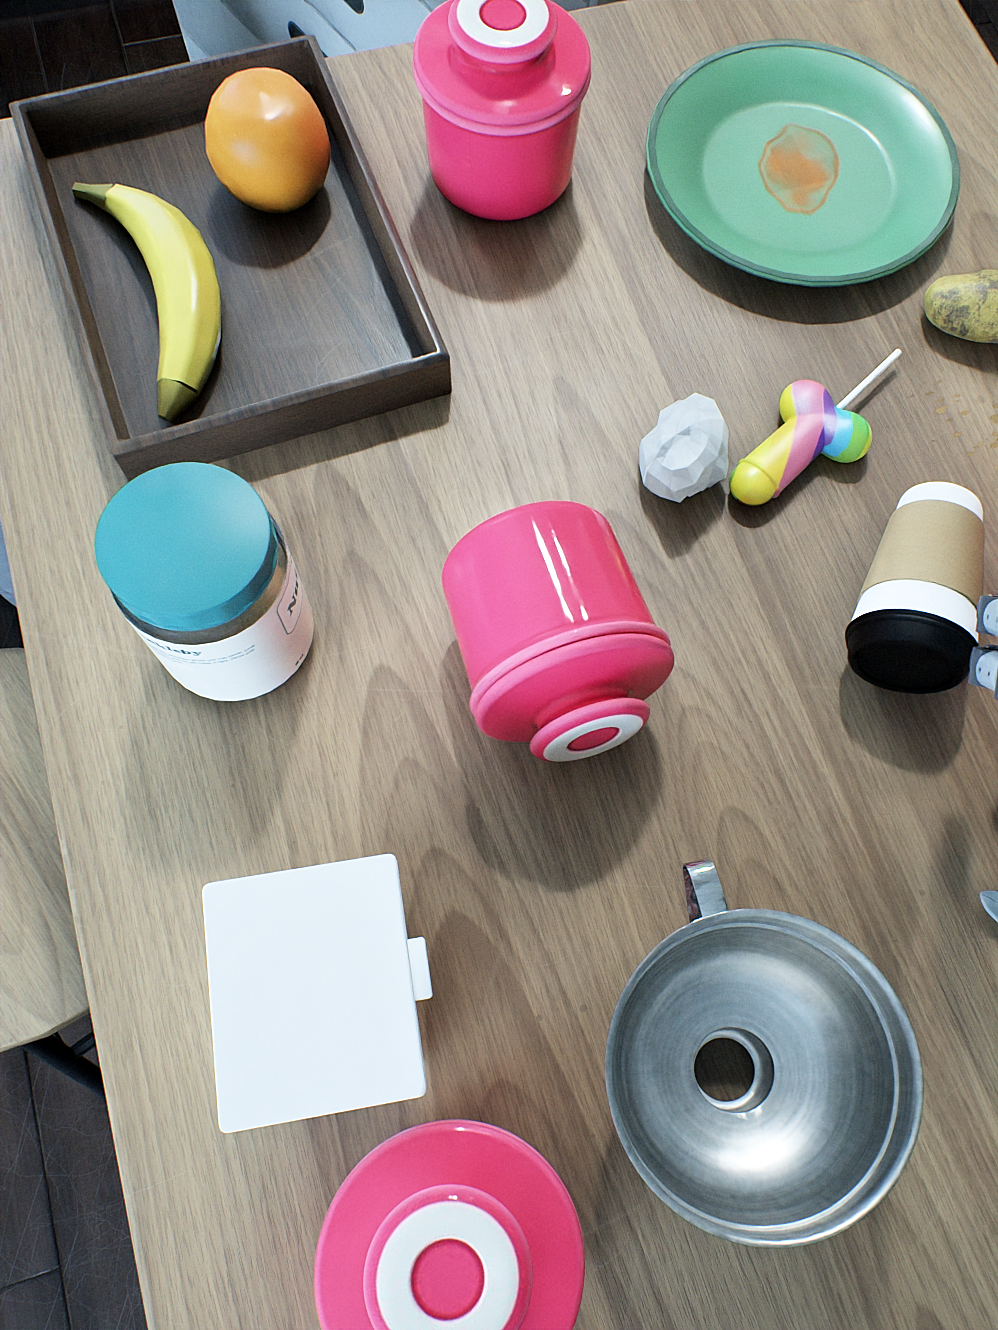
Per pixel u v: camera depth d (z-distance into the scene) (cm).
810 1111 48.5
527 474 62.0
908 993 53.2
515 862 54.4
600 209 68.8
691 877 46.4
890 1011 45.7
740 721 57.6
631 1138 45.3
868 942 53.9
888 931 54.2
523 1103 50.6
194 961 52.0
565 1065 51.2
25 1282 113.0
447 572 52.8
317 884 43.7
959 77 74.3
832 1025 49.1
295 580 51.8
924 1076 51.9
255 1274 47.6
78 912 52.5
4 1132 117.7
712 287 67.2
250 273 65.2
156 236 61.7
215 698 55.4
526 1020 51.8
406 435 62.5
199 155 68.1
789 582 60.5
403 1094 41.2
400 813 55.0
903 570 54.9
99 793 54.5
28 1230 114.6
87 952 51.9
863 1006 47.6
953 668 54.5
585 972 52.7
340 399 60.2
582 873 54.4
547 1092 50.8
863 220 69.0
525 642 48.5
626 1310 47.9
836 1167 46.2
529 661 48.0
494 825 55.0
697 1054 51.7
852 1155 46.2
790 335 66.2
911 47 75.0
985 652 46.8
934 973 53.6
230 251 65.7
